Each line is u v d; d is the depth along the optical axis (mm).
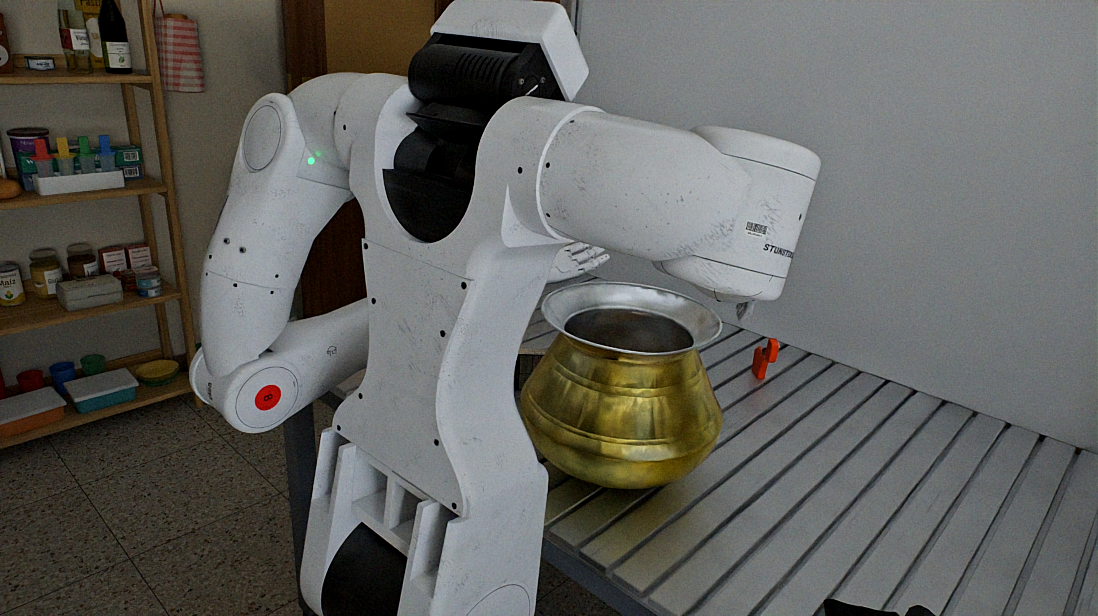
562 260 1126
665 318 1084
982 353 1299
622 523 963
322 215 737
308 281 2789
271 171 688
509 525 645
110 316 2457
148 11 1998
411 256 596
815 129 1410
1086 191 1140
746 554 927
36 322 2031
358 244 2916
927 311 1346
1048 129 1155
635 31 1637
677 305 1083
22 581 1701
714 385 1356
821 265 1466
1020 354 1258
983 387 1311
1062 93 1132
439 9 2874
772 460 1130
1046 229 1189
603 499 1009
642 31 1624
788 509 1016
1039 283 1213
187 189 2516
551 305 1033
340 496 686
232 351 723
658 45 1605
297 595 1717
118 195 2083
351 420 682
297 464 1481
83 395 2202
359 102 623
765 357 1355
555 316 1015
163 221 2490
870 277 1404
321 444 698
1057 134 1149
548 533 946
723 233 454
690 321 1048
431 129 572
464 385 614
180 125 2437
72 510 1943
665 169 452
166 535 1877
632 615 885
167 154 2146
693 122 1590
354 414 678
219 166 2573
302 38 2485
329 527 690
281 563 1811
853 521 1000
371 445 666
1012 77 1172
